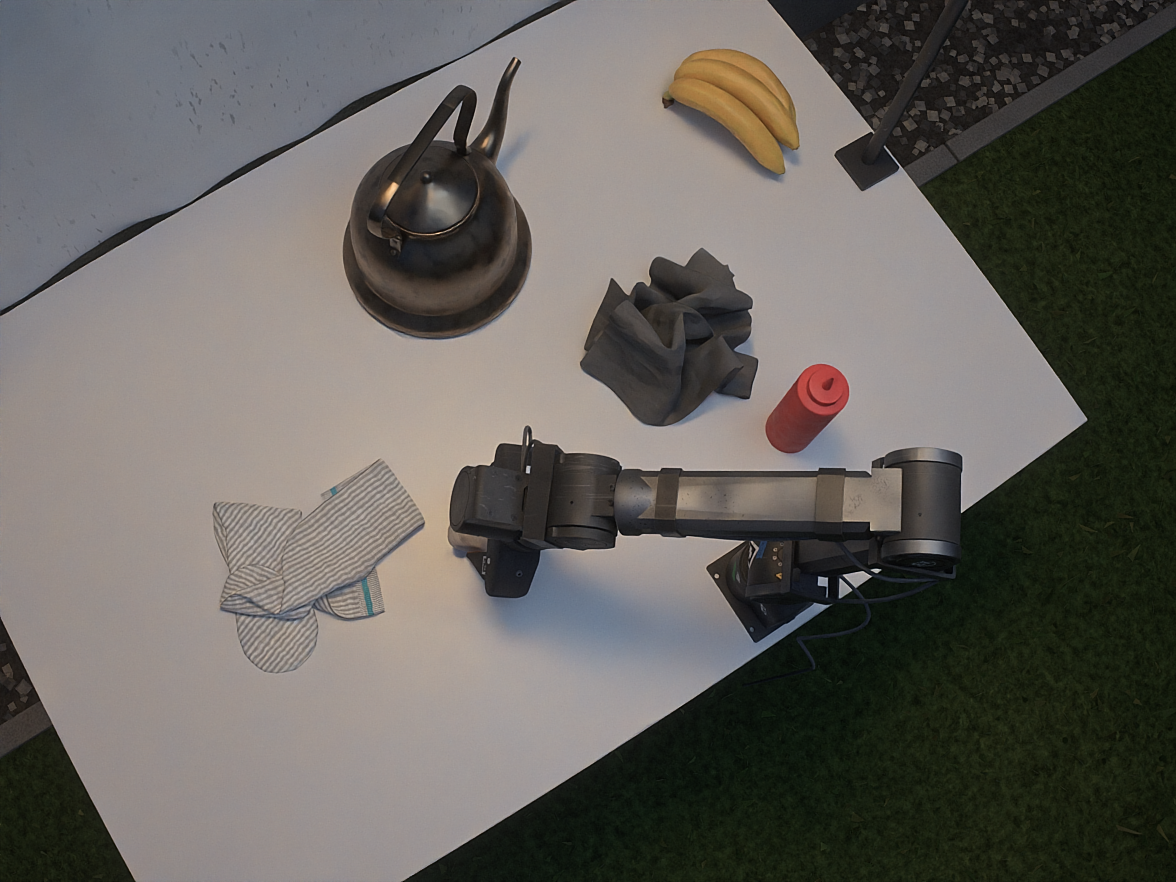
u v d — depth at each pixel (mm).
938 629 1932
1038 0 2311
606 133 1388
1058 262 2133
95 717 1182
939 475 829
